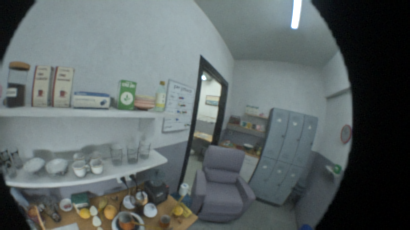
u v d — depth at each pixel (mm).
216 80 1424
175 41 671
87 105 279
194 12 738
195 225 864
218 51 1243
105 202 402
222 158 1340
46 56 167
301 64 788
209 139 2591
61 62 236
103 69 399
